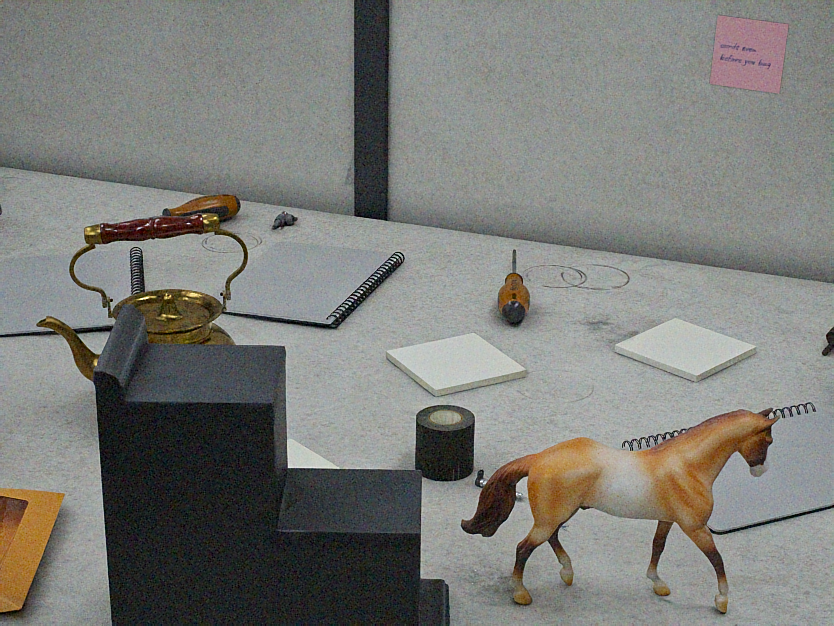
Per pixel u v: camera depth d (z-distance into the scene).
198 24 2.079
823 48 1.827
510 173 2.006
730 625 1.267
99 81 2.157
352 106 2.046
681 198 1.944
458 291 1.861
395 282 1.882
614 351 1.718
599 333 1.761
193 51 2.094
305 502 1.191
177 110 2.132
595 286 1.880
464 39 1.966
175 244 1.980
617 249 1.994
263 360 1.173
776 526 1.402
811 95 1.850
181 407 1.119
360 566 1.167
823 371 1.683
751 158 1.898
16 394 1.609
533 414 1.586
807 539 1.384
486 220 2.039
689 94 1.897
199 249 1.967
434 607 1.247
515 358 1.701
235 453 1.133
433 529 1.390
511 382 1.649
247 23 2.055
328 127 2.067
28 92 2.200
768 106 1.871
